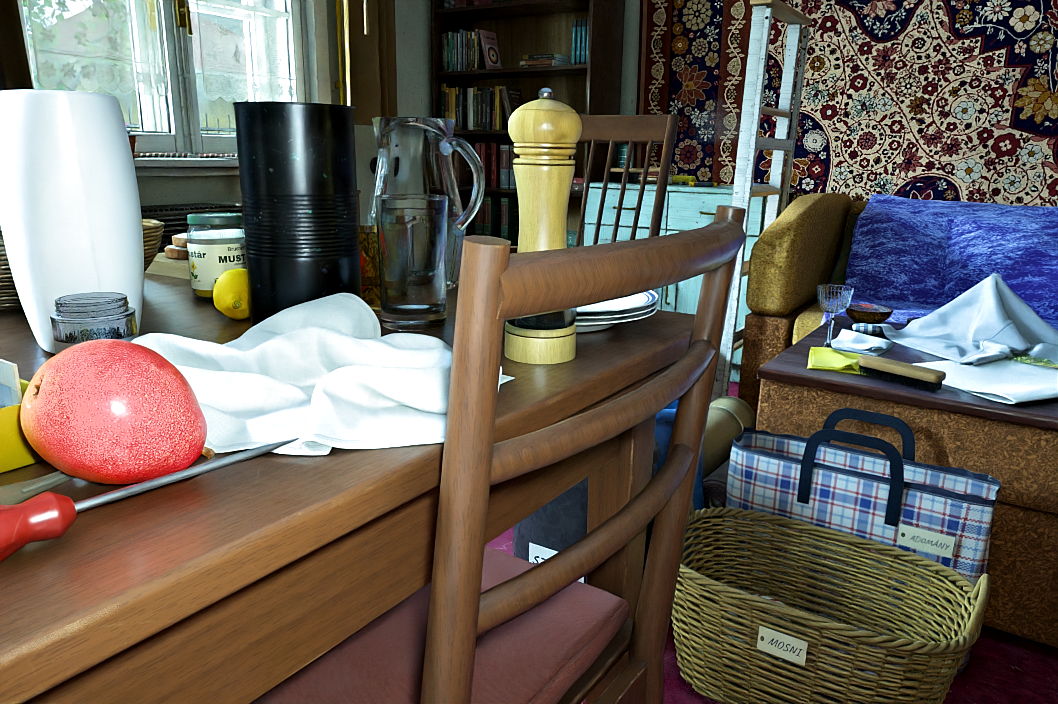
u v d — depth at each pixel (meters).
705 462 2.125
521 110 0.579
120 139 0.580
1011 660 1.461
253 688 0.431
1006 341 1.808
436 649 0.427
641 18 3.484
